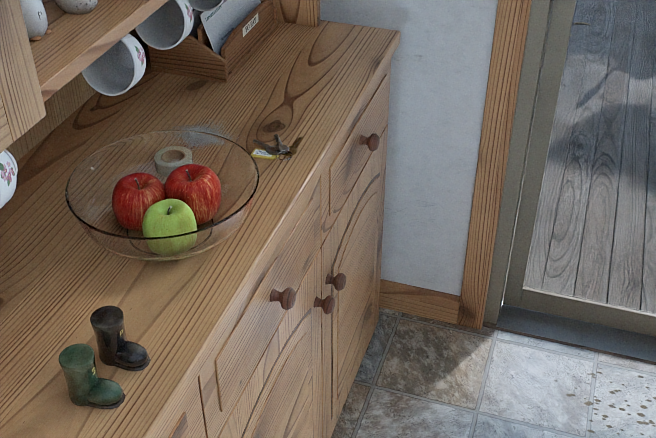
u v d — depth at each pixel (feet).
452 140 6.299
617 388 6.716
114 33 3.158
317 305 4.814
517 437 6.333
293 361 4.566
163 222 3.472
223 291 3.445
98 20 3.207
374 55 5.164
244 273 3.534
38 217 3.850
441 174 6.507
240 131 4.451
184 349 3.184
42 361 3.137
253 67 5.039
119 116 4.579
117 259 3.609
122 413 2.939
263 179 4.092
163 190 3.683
